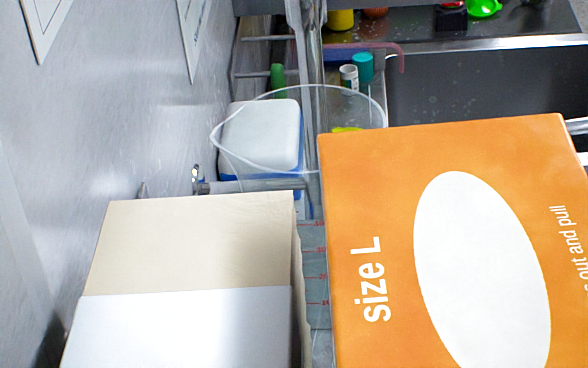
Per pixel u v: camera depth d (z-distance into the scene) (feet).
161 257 1.493
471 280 1.125
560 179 1.264
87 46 1.826
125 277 1.462
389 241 1.193
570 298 1.087
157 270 1.469
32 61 1.522
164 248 1.510
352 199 1.268
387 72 6.527
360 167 1.324
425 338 1.057
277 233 1.516
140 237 1.537
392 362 1.033
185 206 1.593
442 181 1.282
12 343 1.383
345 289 1.130
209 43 3.250
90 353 1.337
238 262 1.468
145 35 2.312
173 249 1.506
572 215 1.203
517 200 1.236
